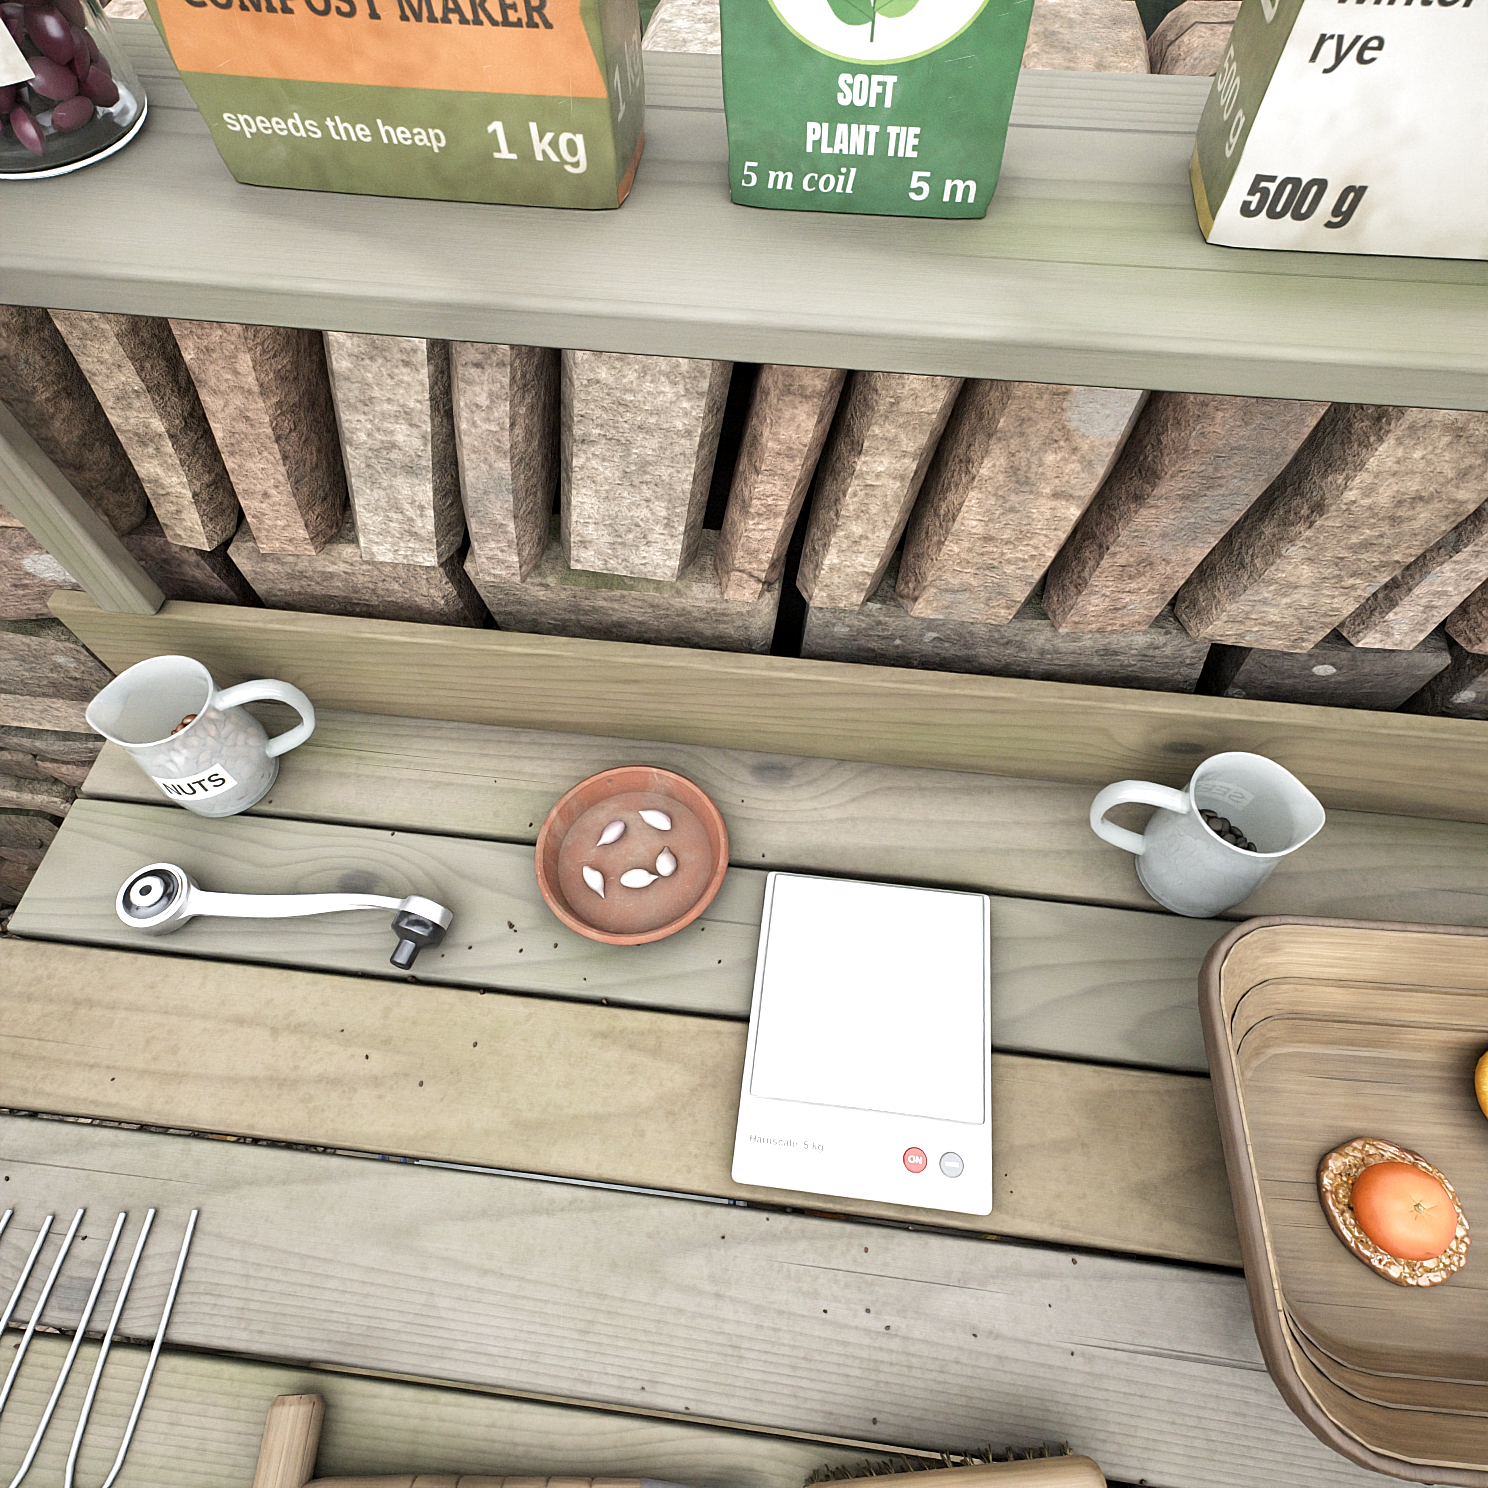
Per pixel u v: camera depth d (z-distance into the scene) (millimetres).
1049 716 721
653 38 635
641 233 324
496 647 734
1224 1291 620
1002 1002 713
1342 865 765
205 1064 696
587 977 725
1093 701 703
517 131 311
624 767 782
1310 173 294
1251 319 299
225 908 736
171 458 673
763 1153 646
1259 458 553
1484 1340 585
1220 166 307
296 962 737
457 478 680
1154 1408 589
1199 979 603
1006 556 637
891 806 794
